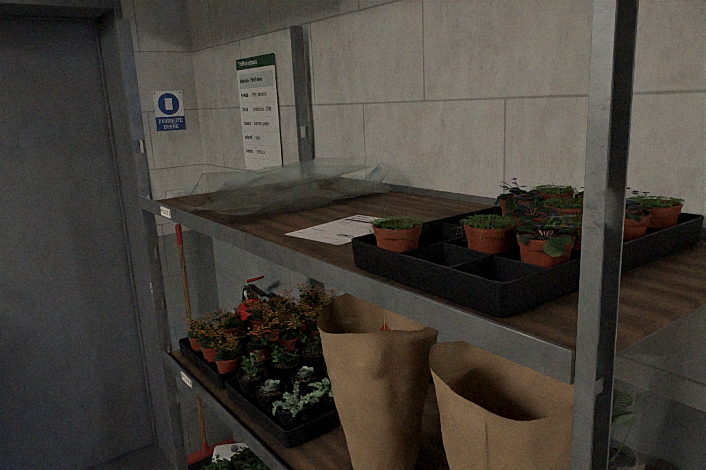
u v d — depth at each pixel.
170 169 2.547
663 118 0.962
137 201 2.521
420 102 1.423
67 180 2.583
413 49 1.411
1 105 2.387
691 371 0.999
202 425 2.759
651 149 0.987
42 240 2.561
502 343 0.576
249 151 2.220
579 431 0.520
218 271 2.727
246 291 2.187
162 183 2.536
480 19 1.231
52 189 2.552
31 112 2.456
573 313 0.637
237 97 2.238
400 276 0.758
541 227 0.745
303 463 1.117
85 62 2.550
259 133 2.127
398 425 0.963
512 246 0.833
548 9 1.098
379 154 1.590
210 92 2.436
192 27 2.468
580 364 0.506
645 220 0.803
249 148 2.216
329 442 1.181
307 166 1.839
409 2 1.393
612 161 0.482
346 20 1.603
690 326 0.987
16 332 2.557
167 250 2.598
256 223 1.194
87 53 2.549
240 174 2.340
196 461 2.756
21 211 2.493
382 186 1.560
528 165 1.198
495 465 0.722
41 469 2.716
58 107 2.514
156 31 2.417
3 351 2.538
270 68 1.977
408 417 0.967
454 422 0.747
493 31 1.209
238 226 1.174
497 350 0.584
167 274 2.616
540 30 1.119
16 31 2.377
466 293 0.660
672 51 0.932
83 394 2.777
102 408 2.844
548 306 0.661
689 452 1.028
